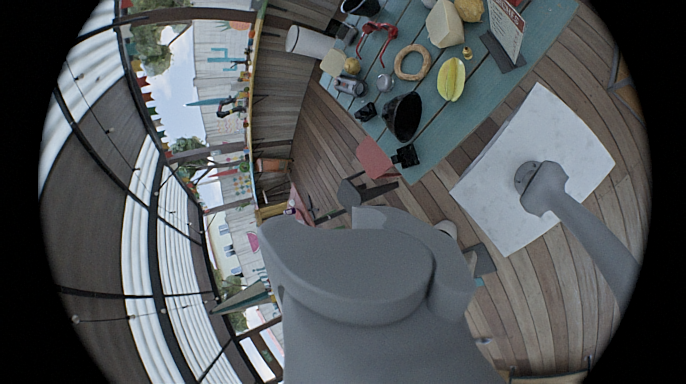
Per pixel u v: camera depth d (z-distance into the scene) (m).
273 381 1.485
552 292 0.329
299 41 1.075
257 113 1.982
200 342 0.966
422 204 1.157
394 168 1.299
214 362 0.880
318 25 1.284
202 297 1.759
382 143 0.489
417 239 0.054
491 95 0.209
